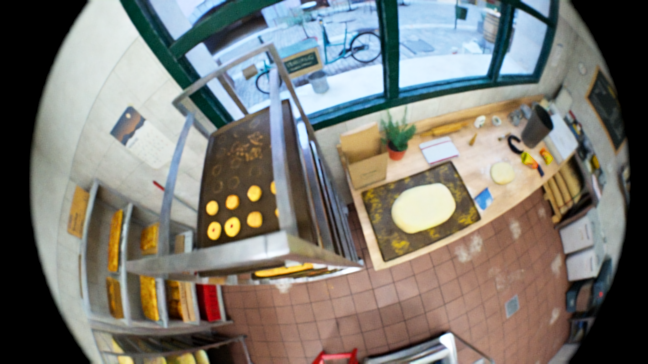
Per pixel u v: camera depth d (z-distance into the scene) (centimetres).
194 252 19.9
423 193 90.8
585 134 55.3
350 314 147.0
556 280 79.4
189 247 151.3
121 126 50.5
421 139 111.0
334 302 155.6
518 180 81.2
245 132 67.8
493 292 116.5
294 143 58.7
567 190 90.9
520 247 124.6
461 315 118.2
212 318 135.3
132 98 44.5
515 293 104.3
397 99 89.7
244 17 43.7
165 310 87.2
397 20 52.3
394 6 46.8
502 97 96.4
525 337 67.2
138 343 51.7
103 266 61.8
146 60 36.2
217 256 19.0
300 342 140.5
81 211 43.2
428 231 86.2
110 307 45.0
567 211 106.2
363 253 172.1
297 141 59.1
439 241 81.0
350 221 189.5
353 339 134.1
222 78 54.2
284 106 69.2
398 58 68.7
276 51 50.6
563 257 86.2
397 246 86.9
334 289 161.7
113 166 64.7
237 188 56.1
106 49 18.5
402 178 100.6
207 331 144.3
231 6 36.5
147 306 82.7
